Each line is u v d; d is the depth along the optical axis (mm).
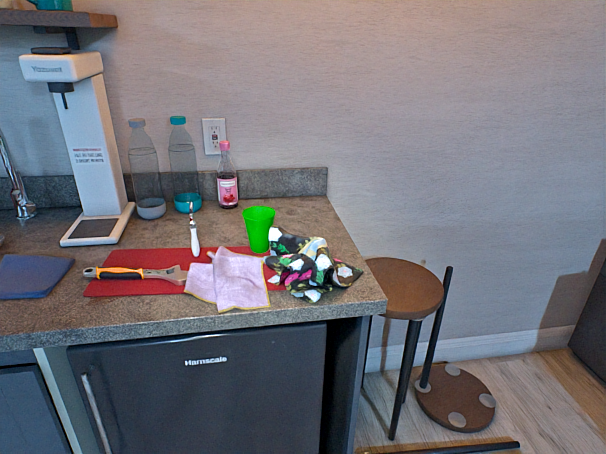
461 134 1380
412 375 1827
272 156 1296
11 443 885
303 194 1361
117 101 1140
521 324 1894
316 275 828
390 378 1808
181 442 971
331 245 1058
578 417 1650
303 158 1318
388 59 1220
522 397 1733
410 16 1174
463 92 1311
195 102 1178
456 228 1563
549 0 1225
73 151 1045
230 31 1109
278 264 888
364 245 1523
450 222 1545
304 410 998
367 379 1800
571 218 1645
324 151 1320
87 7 1026
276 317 819
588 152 1509
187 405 917
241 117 1222
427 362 1645
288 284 853
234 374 899
